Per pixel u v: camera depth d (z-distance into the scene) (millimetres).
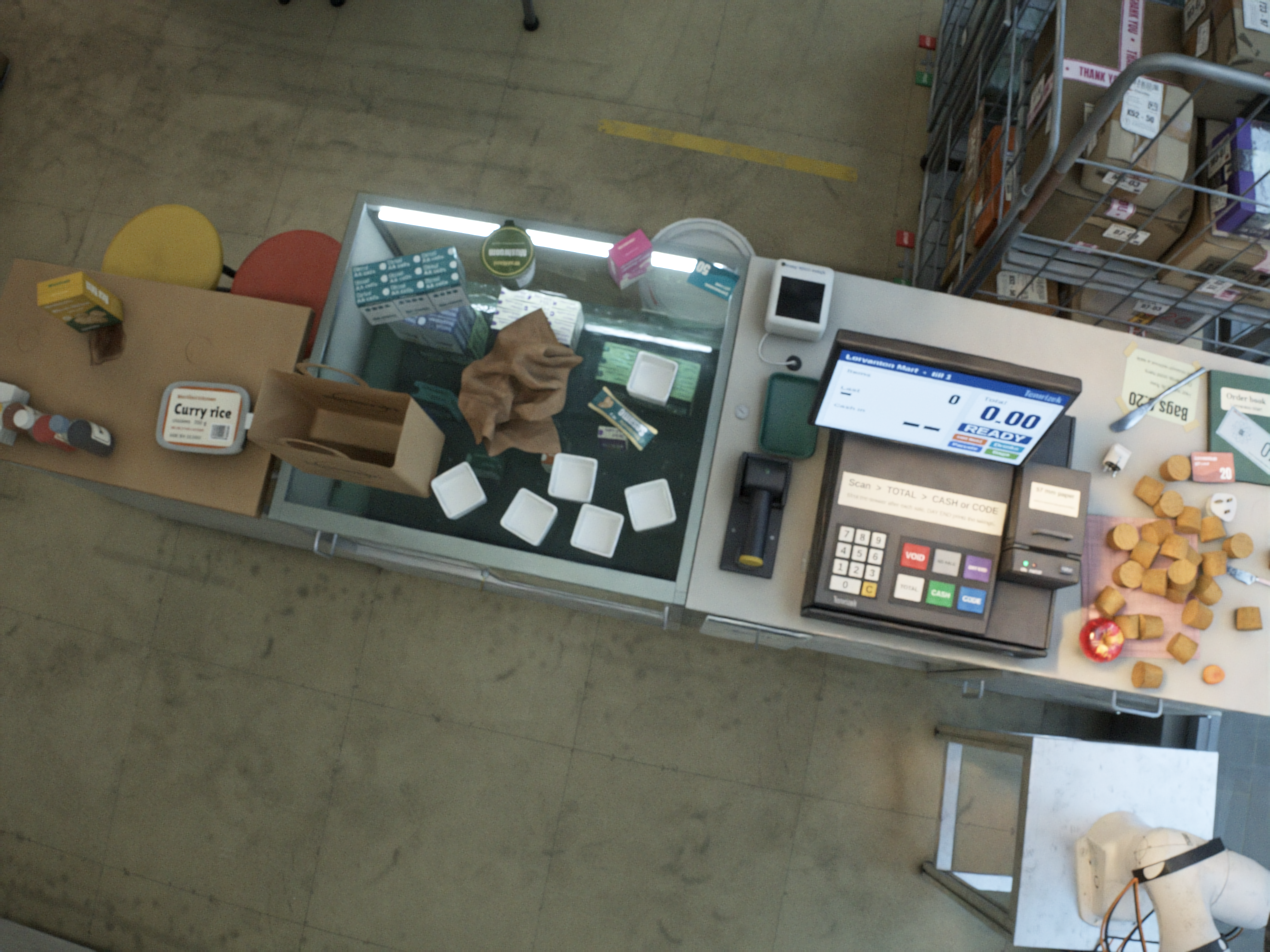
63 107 2945
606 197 2843
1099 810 1804
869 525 1592
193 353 1823
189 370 1816
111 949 2451
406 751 2551
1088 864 1776
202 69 2957
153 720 2571
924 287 2572
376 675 2590
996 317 1814
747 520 1656
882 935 2444
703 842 2498
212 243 2171
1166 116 1590
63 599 2638
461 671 2590
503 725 2562
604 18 2963
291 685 2587
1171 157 1576
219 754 2553
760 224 2821
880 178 2845
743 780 2527
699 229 2546
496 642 2604
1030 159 1858
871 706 2559
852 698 2563
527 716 2566
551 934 2457
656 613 2181
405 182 2863
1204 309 1882
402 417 1714
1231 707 1669
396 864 2495
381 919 2467
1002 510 1583
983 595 1571
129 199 2873
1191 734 2219
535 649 2599
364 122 2906
